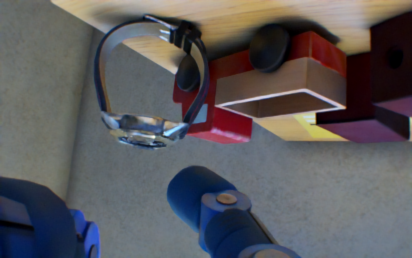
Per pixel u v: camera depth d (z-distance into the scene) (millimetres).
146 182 796
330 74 249
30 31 810
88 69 952
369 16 229
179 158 769
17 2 777
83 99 938
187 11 251
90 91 931
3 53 754
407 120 314
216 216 119
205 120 299
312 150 647
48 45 854
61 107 890
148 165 802
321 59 243
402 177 569
